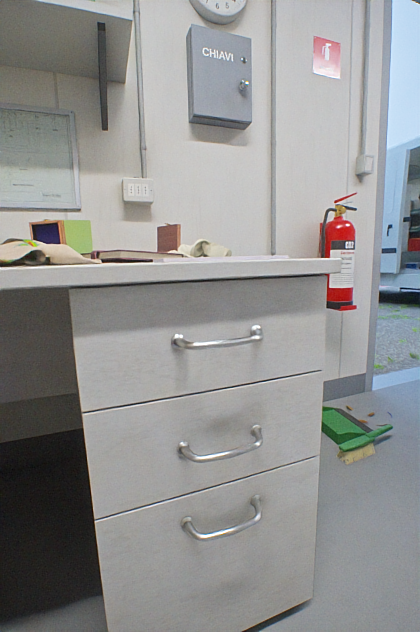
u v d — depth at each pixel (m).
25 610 0.617
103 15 0.727
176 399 0.438
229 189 1.200
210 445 0.469
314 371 0.526
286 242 1.324
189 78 1.058
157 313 0.411
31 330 0.875
